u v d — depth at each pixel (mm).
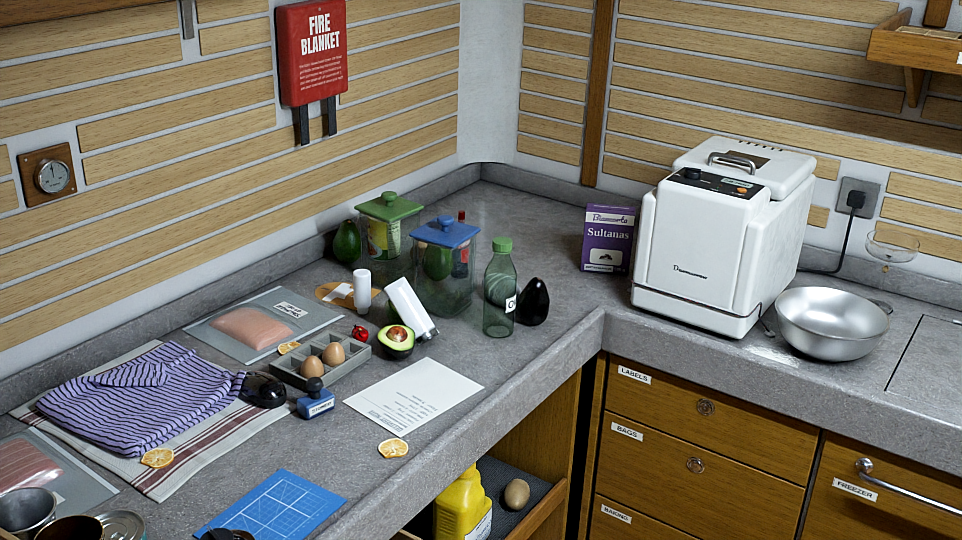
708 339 1786
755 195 1745
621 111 2295
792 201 1846
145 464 1426
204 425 1525
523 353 1771
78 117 1506
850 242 2088
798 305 1884
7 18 1196
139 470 1416
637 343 1864
